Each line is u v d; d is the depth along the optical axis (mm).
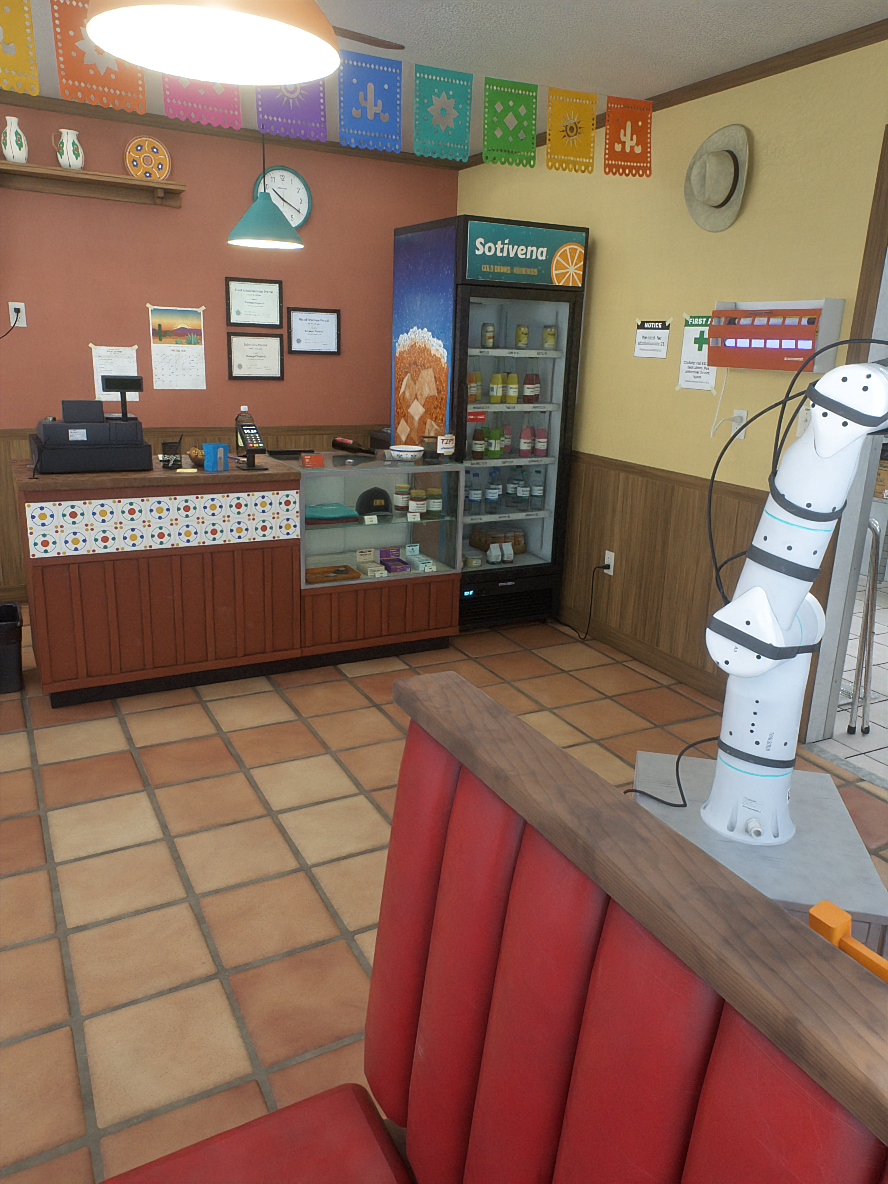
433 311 4186
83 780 2945
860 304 3022
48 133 4283
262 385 5065
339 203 5013
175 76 2797
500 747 962
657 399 3952
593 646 4412
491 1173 920
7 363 4441
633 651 4259
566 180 4388
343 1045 1903
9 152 4129
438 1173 1033
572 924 824
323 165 4919
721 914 697
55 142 4305
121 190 4469
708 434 3699
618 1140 751
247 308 4909
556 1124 858
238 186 4739
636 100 3723
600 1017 775
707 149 3548
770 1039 612
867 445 3132
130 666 3534
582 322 4368
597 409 4336
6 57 2569
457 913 990
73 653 3417
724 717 1516
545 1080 855
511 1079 890
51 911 2297
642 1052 729
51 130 4286
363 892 2407
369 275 5200
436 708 1057
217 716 3463
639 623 4204
